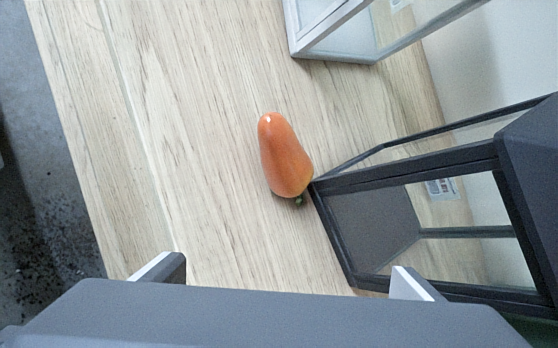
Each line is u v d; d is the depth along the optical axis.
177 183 0.328
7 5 0.983
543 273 0.225
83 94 0.625
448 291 0.294
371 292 0.416
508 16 0.424
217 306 0.077
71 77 0.620
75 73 0.624
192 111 0.344
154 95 0.329
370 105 0.455
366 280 0.372
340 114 0.430
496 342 0.069
